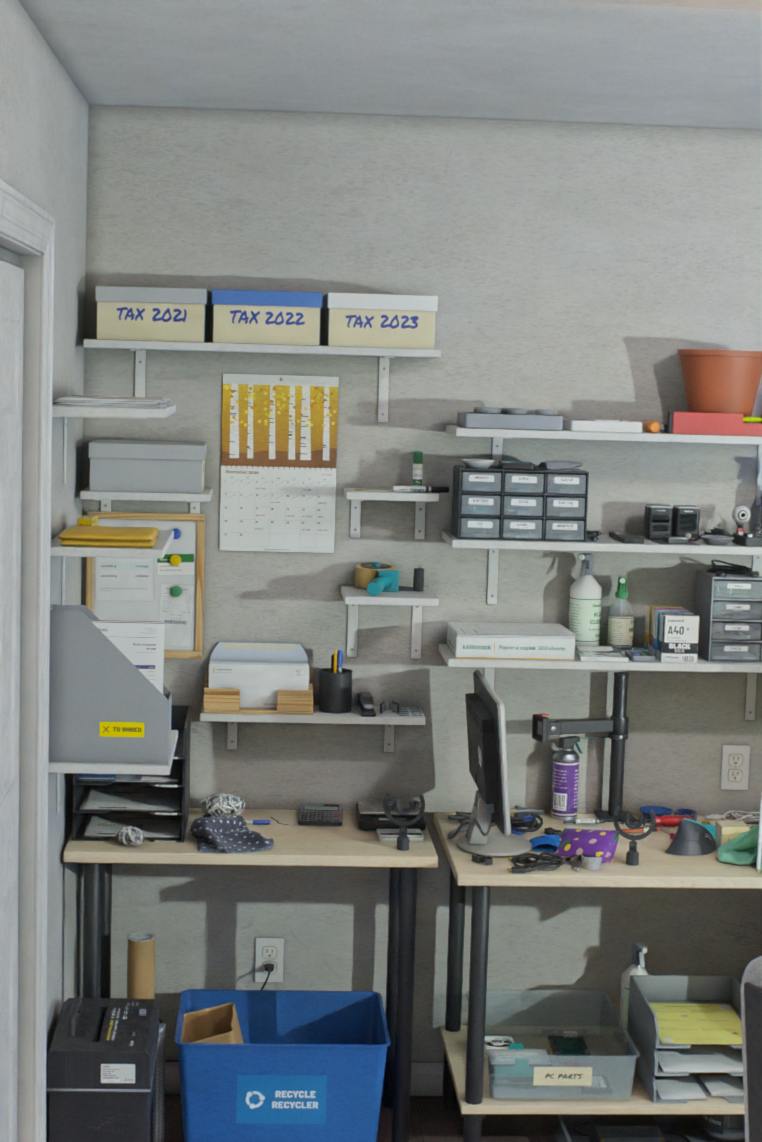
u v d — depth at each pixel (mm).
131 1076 4009
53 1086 4002
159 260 4651
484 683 4471
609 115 4523
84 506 4703
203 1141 4416
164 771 3913
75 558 4554
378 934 4858
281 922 4841
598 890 4880
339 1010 4770
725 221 4721
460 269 4696
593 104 4347
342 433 4721
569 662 4549
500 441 4741
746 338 4755
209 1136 4414
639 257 4718
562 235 4702
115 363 4671
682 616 4563
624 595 4732
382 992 4875
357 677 4787
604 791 4854
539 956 4889
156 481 4498
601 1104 4338
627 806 4861
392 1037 4786
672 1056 4450
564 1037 4754
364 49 3688
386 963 4868
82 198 4509
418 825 4592
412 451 4736
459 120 4658
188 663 4758
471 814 4498
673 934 4904
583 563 4708
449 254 4691
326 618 4767
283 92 4302
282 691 4668
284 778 4802
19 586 3739
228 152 4634
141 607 4729
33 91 3518
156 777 4470
